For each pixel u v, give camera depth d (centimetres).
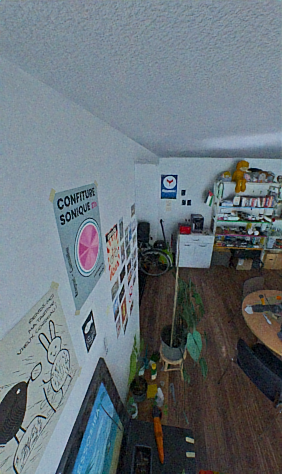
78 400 60.7
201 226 397.5
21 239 35.2
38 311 40.3
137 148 150.0
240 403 164.9
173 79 38.1
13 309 33.4
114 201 95.9
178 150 219.6
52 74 34.3
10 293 32.7
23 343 35.6
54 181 44.8
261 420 150.9
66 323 52.5
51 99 40.8
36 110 36.5
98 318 79.2
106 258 87.5
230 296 318.4
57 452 47.6
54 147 43.7
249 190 397.9
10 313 32.7
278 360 162.7
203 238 381.6
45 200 41.9
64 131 47.3
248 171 349.1
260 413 155.9
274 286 338.9
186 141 139.1
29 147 35.6
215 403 166.3
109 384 84.3
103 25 22.3
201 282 361.9
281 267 392.3
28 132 34.9
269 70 32.9
